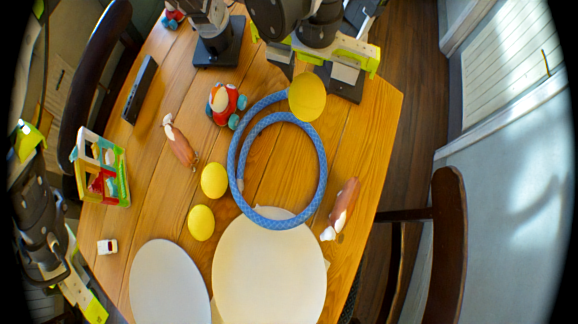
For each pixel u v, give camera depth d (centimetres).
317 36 21.5
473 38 107.3
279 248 45.7
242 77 53.5
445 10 141.3
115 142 50.2
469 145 92.5
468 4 100.5
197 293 43.2
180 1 32.8
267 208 45.7
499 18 74.3
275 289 44.2
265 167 49.8
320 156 48.7
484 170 76.2
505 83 71.5
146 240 46.0
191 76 53.6
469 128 105.4
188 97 52.5
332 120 51.9
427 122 134.5
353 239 47.3
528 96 46.6
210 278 45.2
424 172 128.3
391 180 127.0
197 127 51.1
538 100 39.5
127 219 46.6
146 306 42.1
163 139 50.5
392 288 56.5
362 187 49.3
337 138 51.2
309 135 50.5
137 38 136.0
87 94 45.6
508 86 68.9
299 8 15.3
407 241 120.6
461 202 35.1
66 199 99.7
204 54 53.0
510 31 64.3
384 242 120.6
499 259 52.8
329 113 52.2
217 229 47.2
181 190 48.4
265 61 54.4
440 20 149.1
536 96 40.8
